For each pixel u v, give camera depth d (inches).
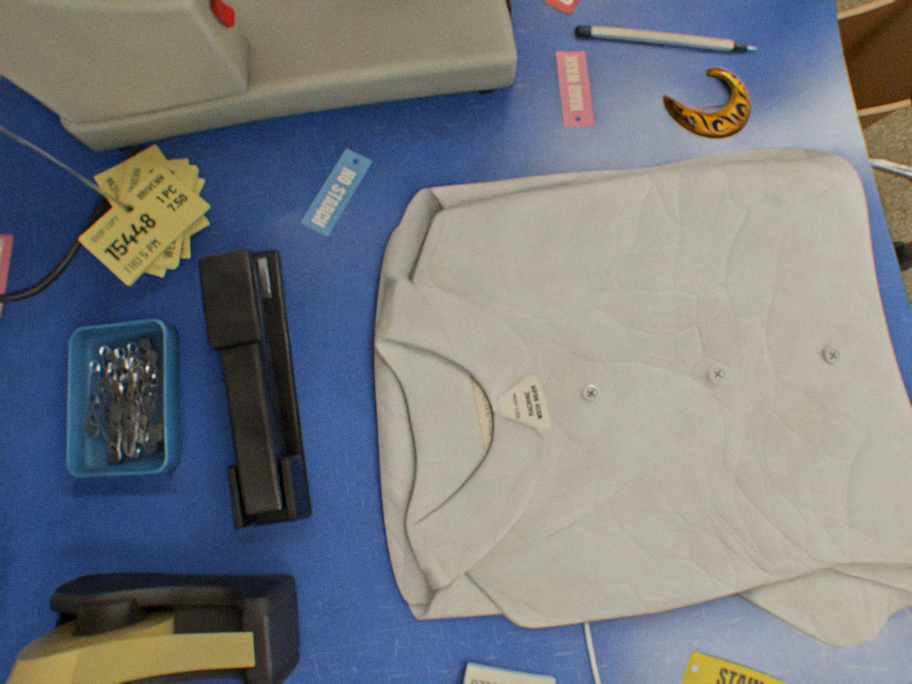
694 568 12.31
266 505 12.39
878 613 12.72
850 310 13.15
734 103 15.16
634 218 13.84
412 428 13.62
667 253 13.80
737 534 12.47
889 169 37.58
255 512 12.38
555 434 13.42
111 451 13.62
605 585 12.36
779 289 13.44
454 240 13.93
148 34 11.01
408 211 14.60
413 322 13.77
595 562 12.49
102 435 13.71
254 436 12.49
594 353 13.68
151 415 13.97
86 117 13.31
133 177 14.35
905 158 51.41
